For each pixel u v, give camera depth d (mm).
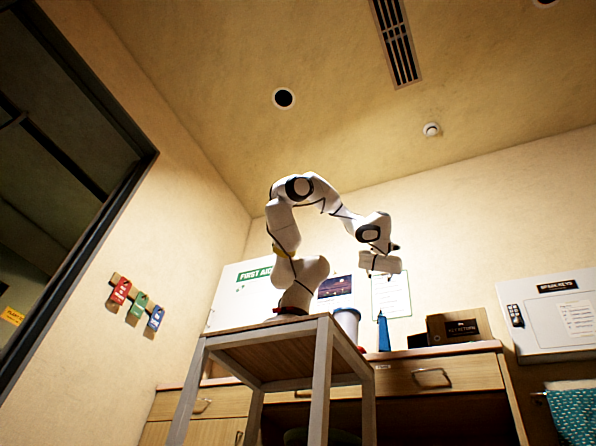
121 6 2181
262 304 2281
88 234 1974
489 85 2278
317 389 915
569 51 2098
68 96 2643
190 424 1733
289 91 2439
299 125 2611
